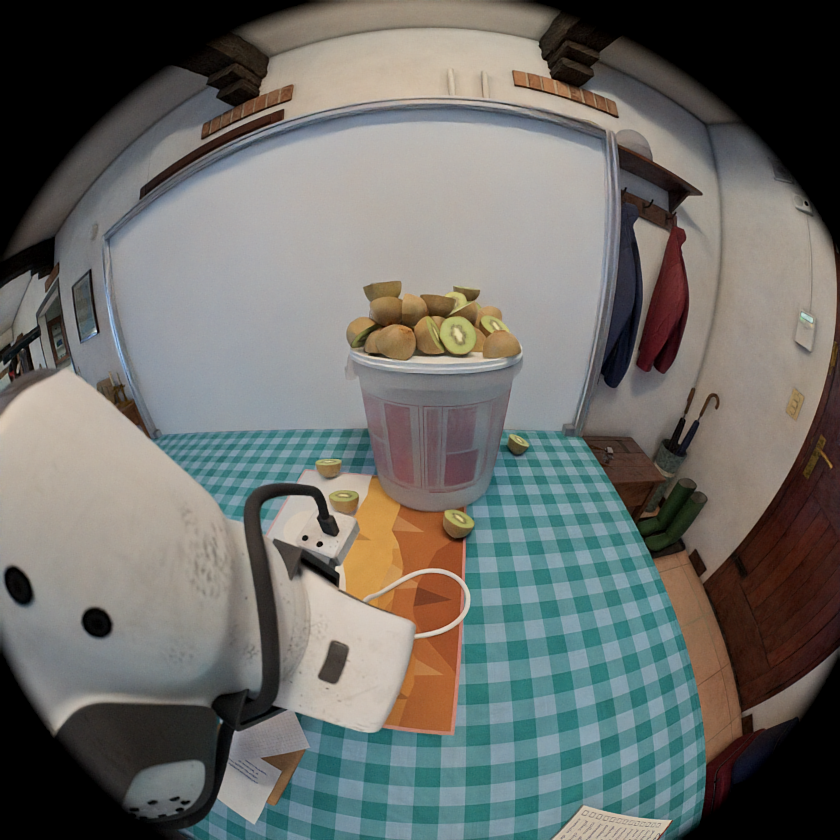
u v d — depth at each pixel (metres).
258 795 0.123
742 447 0.801
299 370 0.698
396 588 0.415
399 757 0.210
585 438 1.344
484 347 0.396
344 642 0.108
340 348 0.663
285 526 0.512
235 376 0.705
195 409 0.771
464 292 0.530
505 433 0.769
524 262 0.519
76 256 0.527
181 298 0.547
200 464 0.679
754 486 0.708
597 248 0.470
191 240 0.449
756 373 0.655
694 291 0.832
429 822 0.127
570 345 0.626
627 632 0.313
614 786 0.116
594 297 0.545
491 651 0.330
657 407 1.255
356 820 0.124
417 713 0.260
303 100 0.436
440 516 0.535
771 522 0.564
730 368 0.836
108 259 0.383
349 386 0.725
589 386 0.657
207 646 0.052
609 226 0.412
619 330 0.878
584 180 0.368
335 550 0.182
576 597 0.382
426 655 0.327
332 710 0.089
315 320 0.619
